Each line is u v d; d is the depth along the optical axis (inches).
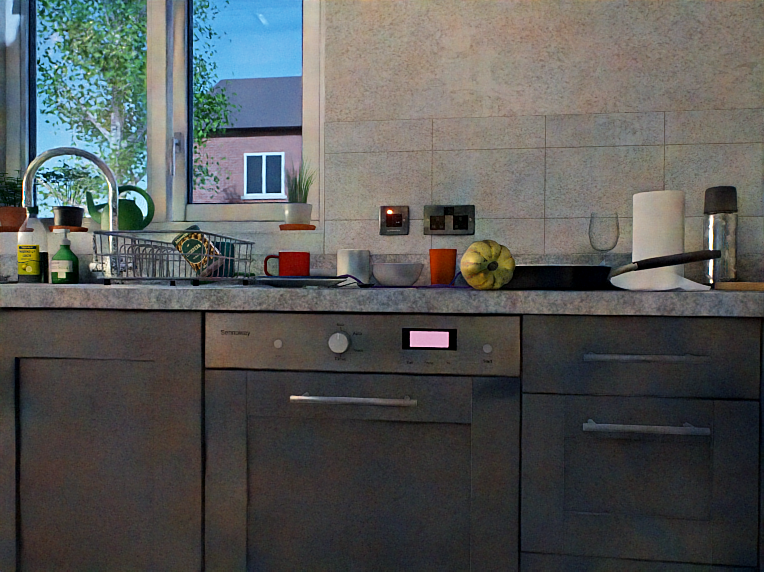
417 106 61.95
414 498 39.44
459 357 38.53
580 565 37.72
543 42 60.12
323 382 39.89
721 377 36.42
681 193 49.12
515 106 60.57
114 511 42.26
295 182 67.05
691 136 57.99
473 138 60.89
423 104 61.86
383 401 37.60
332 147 62.94
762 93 57.35
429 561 39.35
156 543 41.55
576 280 40.10
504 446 38.28
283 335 40.14
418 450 39.37
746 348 36.20
